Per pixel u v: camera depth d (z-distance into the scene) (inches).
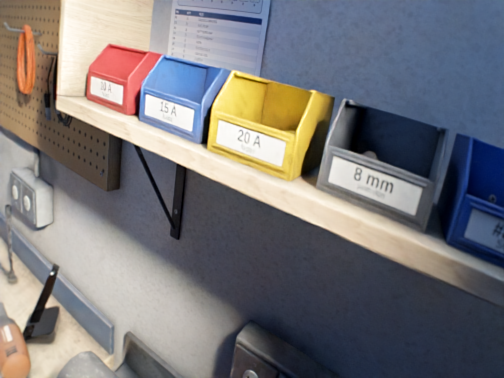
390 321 18.08
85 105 16.72
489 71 13.96
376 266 18.09
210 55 21.70
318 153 15.44
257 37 19.76
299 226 20.20
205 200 23.81
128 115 16.73
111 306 32.16
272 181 11.65
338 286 19.43
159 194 22.68
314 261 20.01
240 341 21.21
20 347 26.46
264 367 20.17
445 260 9.01
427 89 15.53
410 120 14.52
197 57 22.27
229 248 23.29
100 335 32.63
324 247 19.55
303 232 20.12
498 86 13.85
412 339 17.56
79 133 28.40
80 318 34.36
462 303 15.96
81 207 32.46
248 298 23.04
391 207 10.69
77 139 28.69
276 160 12.18
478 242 9.25
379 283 18.13
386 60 16.33
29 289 37.11
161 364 27.99
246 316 23.37
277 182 11.68
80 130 28.26
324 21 17.65
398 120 14.81
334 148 11.49
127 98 16.45
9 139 40.03
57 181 34.38
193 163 13.32
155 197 26.49
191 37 22.30
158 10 23.61
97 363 21.72
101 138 26.78
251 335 21.65
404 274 17.35
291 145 11.82
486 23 13.70
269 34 19.42
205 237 24.31
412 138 14.58
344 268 19.08
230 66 21.03
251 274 22.61
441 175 15.75
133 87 16.59
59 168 33.79
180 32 22.73
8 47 34.32
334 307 19.75
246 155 12.73
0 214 43.68
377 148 15.50
